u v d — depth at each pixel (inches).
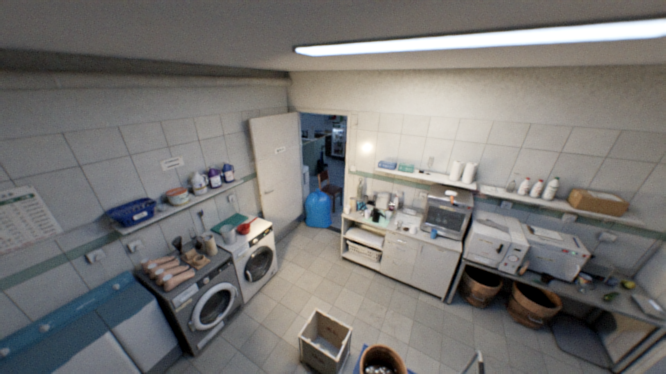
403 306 102.11
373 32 28.09
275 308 100.48
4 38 35.37
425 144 101.43
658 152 68.46
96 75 57.31
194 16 22.19
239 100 101.84
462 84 86.24
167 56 57.86
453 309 101.03
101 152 64.68
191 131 85.88
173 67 75.94
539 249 80.59
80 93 58.63
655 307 71.29
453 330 92.39
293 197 145.90
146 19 23.48
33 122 53.08
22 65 50.03
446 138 96.18
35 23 25.73
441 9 19.22
